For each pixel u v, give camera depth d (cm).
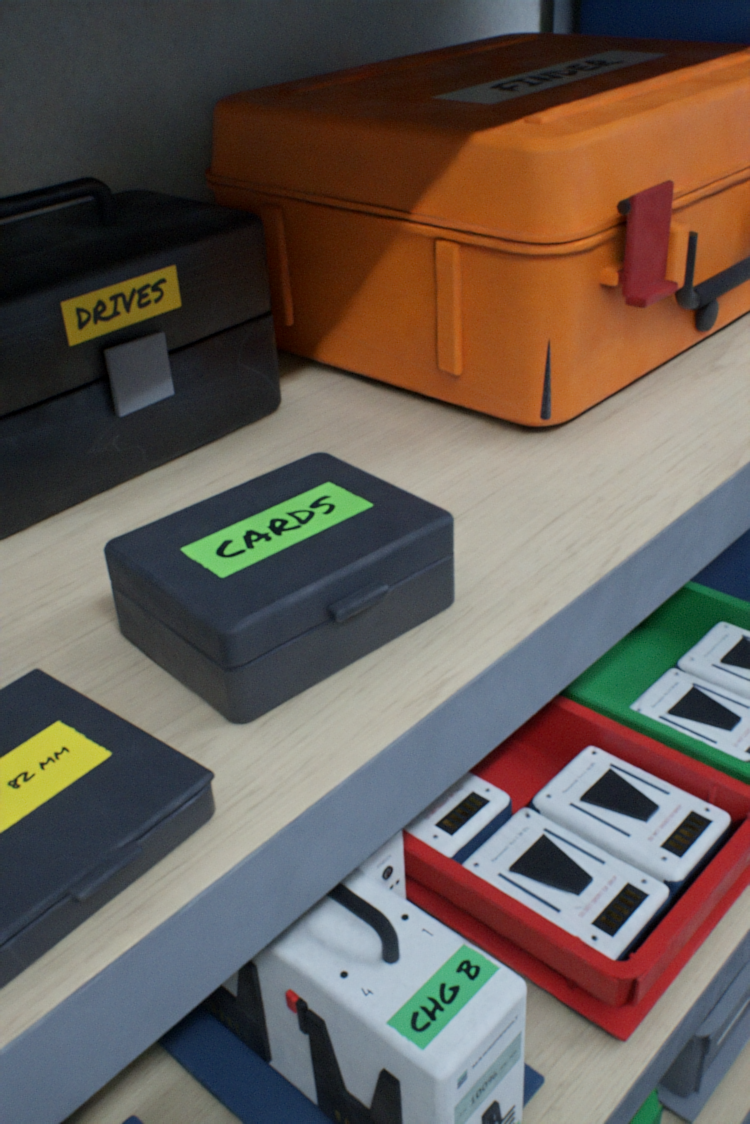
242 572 43.3
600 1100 81.8
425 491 57.9
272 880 38.3
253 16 87.3
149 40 81.3
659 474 58.2
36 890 33.6
